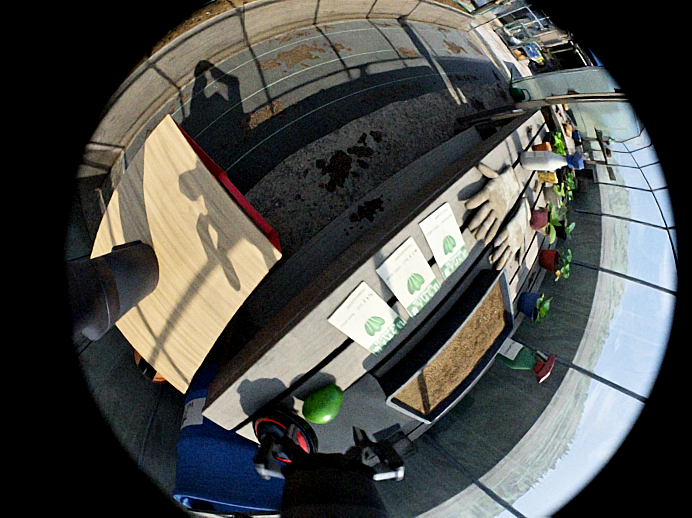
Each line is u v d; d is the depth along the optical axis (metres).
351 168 0.977
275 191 0.857
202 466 0.168
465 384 0.432
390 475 0.111
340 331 0.314
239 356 0.314
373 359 0.351
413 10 0.587
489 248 0.426
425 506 0.301
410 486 0.422
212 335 0.282
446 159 0.956
